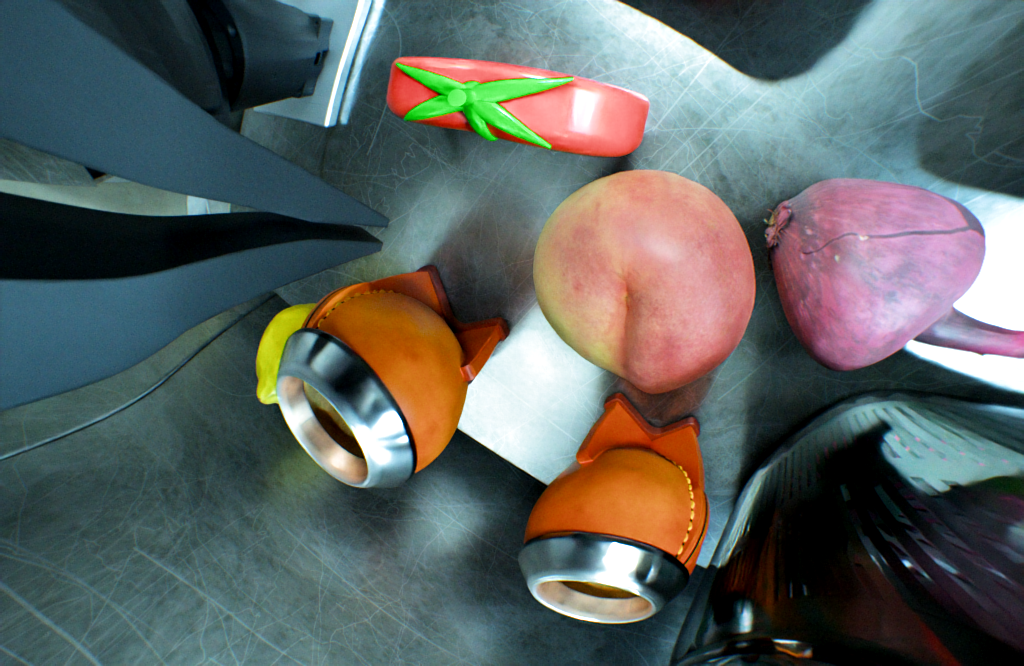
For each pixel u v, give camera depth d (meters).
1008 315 0.128
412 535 0.264
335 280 0.276
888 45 0.106
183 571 0.169
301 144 0.232
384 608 0.215
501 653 0.216
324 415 0.212
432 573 0.249
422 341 0.176
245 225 0.058
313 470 0.266
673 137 0.157
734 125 0.142
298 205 0.053
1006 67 0.104
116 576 0.160
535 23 0.151
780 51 0.115
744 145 0.144
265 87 0.158
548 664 0.217
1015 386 0.139
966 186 0.115
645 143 0.164
